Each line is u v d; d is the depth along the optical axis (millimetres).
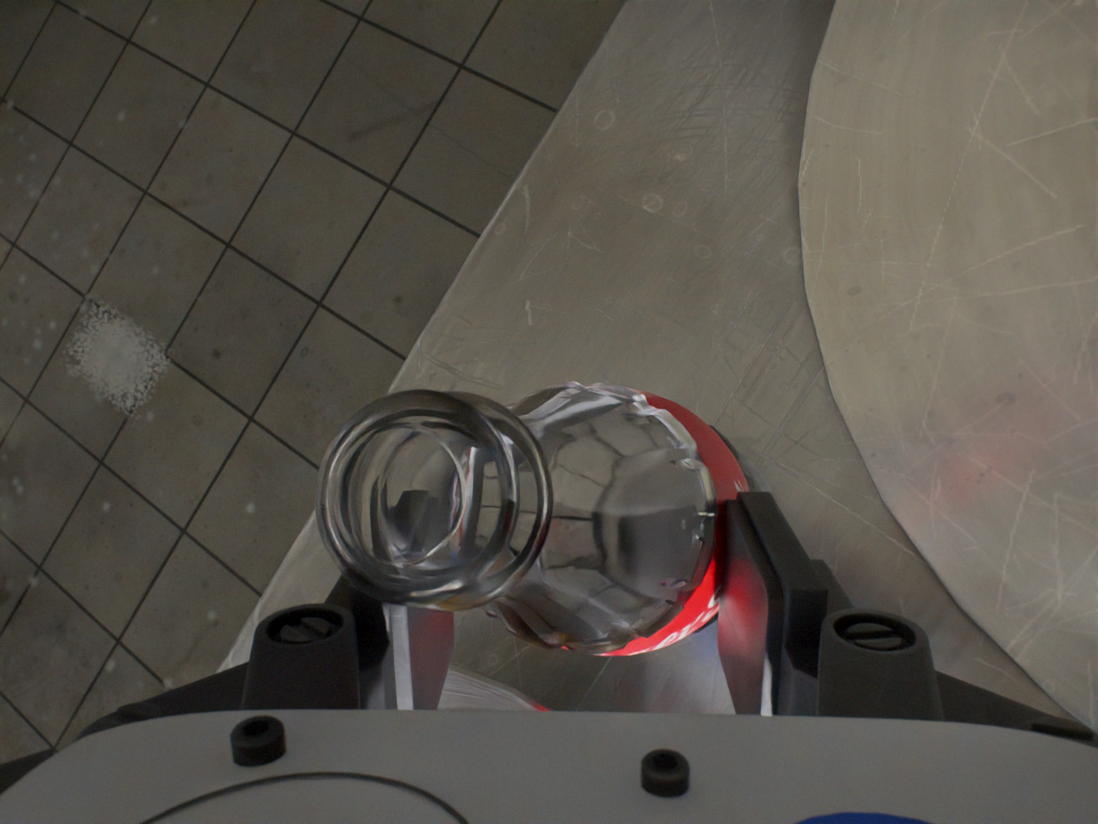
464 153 1238
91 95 1490
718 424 254
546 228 279
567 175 279
